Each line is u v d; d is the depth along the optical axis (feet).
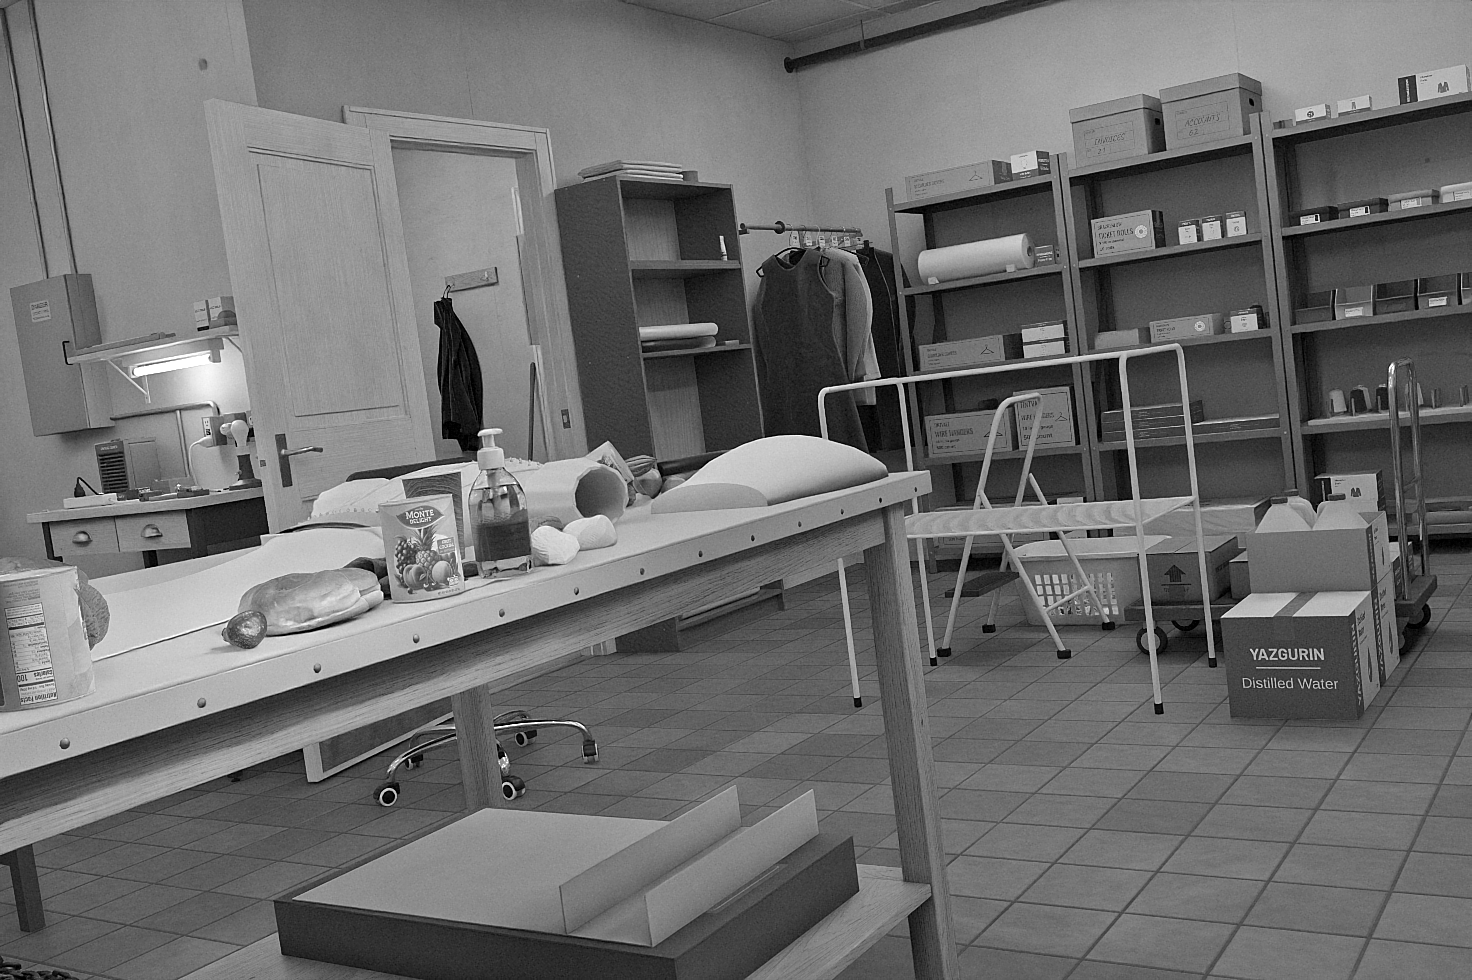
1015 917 8.647
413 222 24.954
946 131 23.196
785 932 6.979
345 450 14.990
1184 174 21.242
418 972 7.163
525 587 4.942
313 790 13.935
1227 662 12.329
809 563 6.800
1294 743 11.408
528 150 18.675
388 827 12.316
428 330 25.104
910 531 14.353
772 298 22.114
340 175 15.382
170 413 16.657
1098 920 8.446
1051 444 21.425
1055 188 20.857
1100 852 9.552
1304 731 11.697
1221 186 20.978
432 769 14.170
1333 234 20.236
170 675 3.886
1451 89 18.084
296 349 14.440
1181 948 7.923
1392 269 19.883
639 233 20.382
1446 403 19.738
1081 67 21.864
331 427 14.839
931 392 23.961
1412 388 14.471
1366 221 18.668
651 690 16.590
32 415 17.579
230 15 15.188
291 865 11.578
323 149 15.104
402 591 4.789
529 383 23.996
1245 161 20.749
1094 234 20.780
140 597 5.975
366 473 13.755
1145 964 7.781
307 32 15.760
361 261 15.579
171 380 16.565
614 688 16.973
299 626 4.371
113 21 16.267
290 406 14.306
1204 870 9.007
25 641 3.608
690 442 21.090
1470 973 7.206
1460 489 19.786
